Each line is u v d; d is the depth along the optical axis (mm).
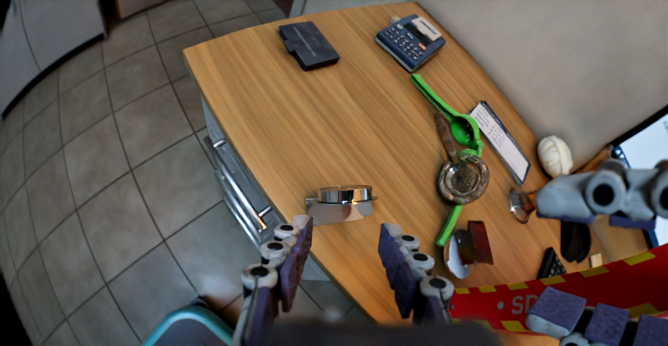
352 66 447
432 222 371
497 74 693
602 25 428
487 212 438
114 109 740
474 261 373
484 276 368
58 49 497
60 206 448
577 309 77
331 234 295
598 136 558
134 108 800
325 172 329
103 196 600
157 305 567
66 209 466
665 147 332
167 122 868
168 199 756
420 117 467
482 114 565
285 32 389
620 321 59
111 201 616
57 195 450
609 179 59
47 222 373
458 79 606
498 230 431
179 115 909
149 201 710
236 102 311
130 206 658
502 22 606
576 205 70
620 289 123
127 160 714
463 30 693
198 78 297
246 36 368
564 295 89
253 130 307
